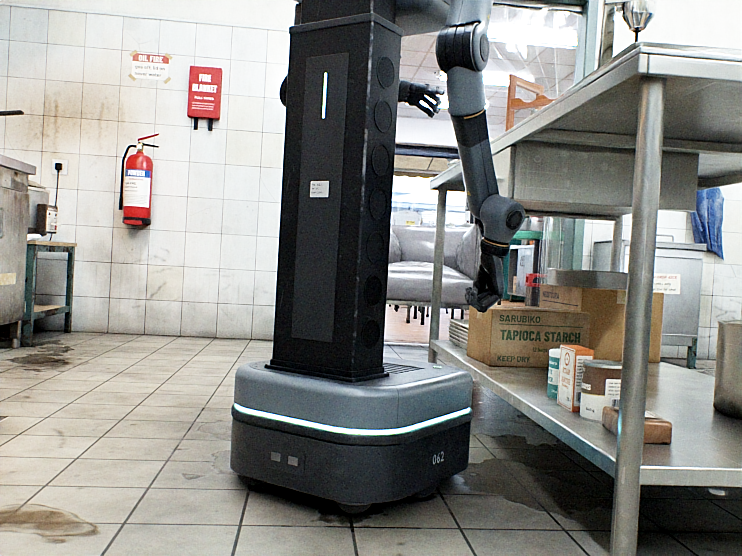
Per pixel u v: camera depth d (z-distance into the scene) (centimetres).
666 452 118.9
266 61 417.3
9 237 313.5
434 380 149.3
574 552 126.0
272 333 421.8
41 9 402.8
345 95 142.0
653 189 108.3
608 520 143.5
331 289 143.2
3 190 304.7
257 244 419.5
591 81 122.4
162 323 414.6
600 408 139.1
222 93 415.0
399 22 157.8
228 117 415.7
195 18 412.2
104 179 409.0
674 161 175.4
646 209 108.3
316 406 137.2
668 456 116.3
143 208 396.7
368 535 128.4
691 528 141.6
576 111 144.5
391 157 147.4
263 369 149.2
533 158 171.4
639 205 108.8
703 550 130.4
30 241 339.9
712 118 143.8
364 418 134.0
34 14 402.4
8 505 133.1
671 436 124.1
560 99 137.3
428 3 149.7
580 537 133.4
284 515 136.0
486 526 136.3
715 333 452.6
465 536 130.6
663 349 449.0
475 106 142.2
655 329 243.5
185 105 412.9
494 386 184.0
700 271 400.7
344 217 142.0
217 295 417.7
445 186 277.9
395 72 146.8
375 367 147.0
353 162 141.0
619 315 241.4
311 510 139.6
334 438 134.6
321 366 144.5
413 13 152.0
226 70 414.9
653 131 108.0
